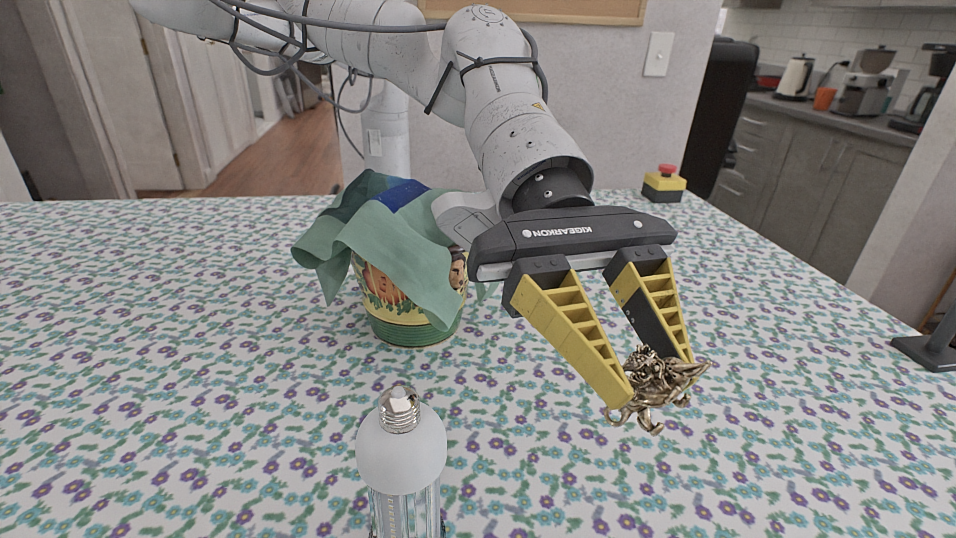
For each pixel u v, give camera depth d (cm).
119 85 319.0
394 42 40.4
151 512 38.0
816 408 50.9
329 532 37.1
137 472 41.2
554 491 40.9
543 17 122.0
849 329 64.4
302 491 40.1
